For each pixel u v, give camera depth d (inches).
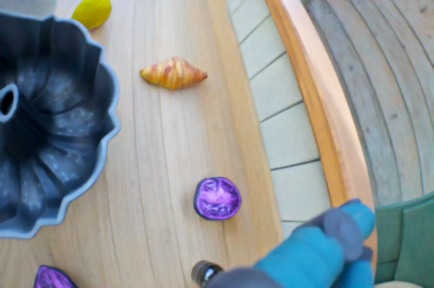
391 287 6.56
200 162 12.62
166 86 12.25
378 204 28.38
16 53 5.14
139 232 9.17
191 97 13.69
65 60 7.86
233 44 15.24
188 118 13.03
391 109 26.26
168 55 13.50
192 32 15.78
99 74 7.14
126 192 9.39
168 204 10.55
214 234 11.70
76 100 8.73
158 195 10.36
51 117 7.45
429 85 18.44
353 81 31.76
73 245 7.10
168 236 10.00
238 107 15.02
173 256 9.80
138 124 10.79
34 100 6.92
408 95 23.14
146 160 10.51
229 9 16.42
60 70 8.07
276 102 12.54
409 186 23.35
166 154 11.34
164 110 12.08
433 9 16.07
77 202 7.84
